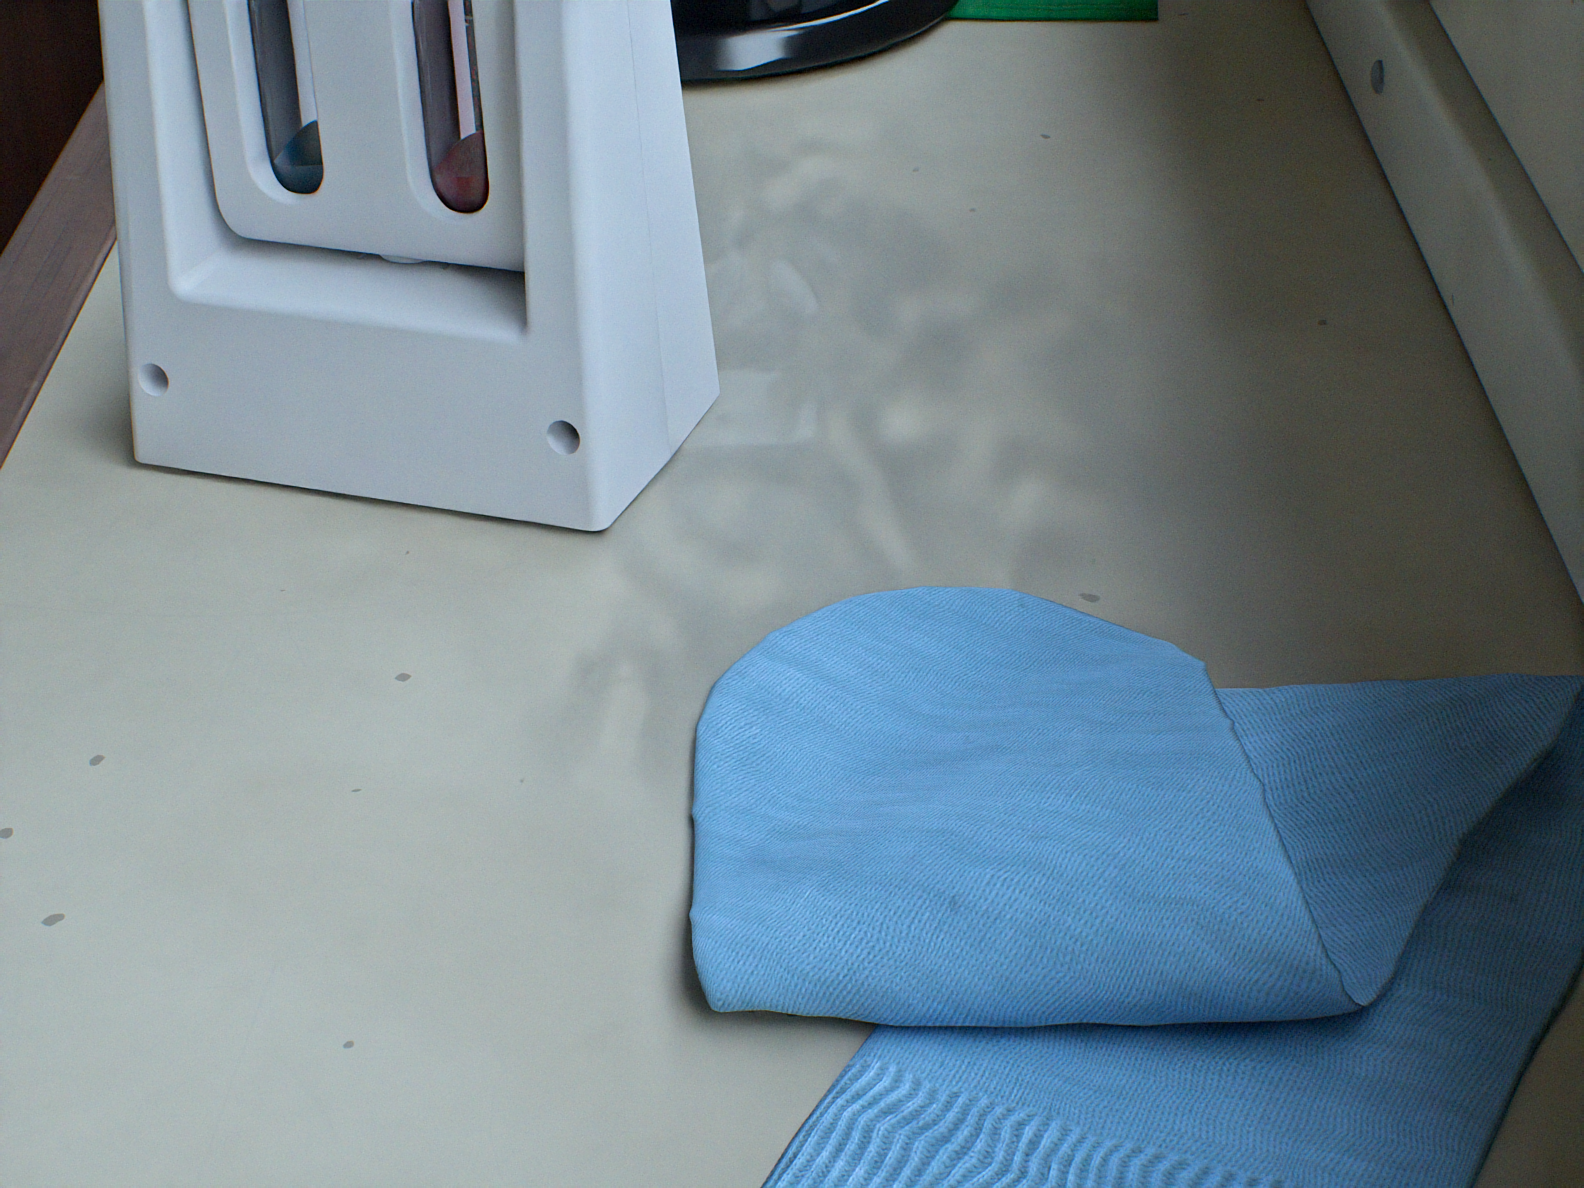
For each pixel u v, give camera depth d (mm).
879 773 391
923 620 427
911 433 487
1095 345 513
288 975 365
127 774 407
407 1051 351
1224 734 360
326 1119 341
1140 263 543
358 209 462
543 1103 342
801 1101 341
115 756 411
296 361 465
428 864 385
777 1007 347
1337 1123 330
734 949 351
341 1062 350
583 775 402
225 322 467
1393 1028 344
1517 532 450
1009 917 342
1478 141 499
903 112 614
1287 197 567
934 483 471
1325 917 358
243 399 472
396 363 459
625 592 445
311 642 436
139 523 470
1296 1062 340
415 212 458
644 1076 346
